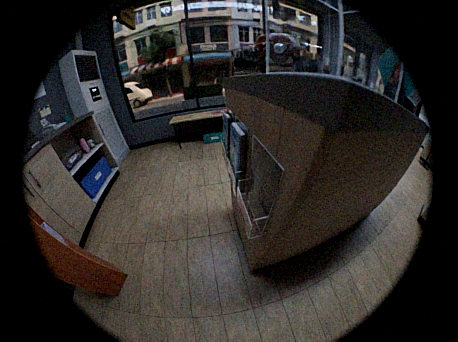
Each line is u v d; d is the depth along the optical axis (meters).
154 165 1.562
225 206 1.027
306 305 0.423
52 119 0.624
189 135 2.113
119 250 0.704
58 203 0.493
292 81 0.106
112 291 0.420
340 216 0.291
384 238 0.556
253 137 0.253
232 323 0.406
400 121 0.083
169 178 1.341
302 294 0.480
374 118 0.072
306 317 0.367
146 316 0.389
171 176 1.366
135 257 0.683
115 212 0.980
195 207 1.032
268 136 0.188
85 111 0.984
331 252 0.634
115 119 1.555
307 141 0.109
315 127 0.095
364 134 0.099
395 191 0.860
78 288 0.360
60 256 0.212
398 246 0.439
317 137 0.095
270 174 0.205
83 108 0.953
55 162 0.509
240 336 0.342
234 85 0.311
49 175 0.444
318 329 0.284
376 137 0.108
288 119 0.131
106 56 1.009
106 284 0.401
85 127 0.980
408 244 0.387
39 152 0.354
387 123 0.080
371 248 0.549
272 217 0.221
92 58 0.870
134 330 0.292
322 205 0.183
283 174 0.164
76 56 0.595
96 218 0.904
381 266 0.411
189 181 1.287
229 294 0.538
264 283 0.571
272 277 0.592
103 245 0.709
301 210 0.171
